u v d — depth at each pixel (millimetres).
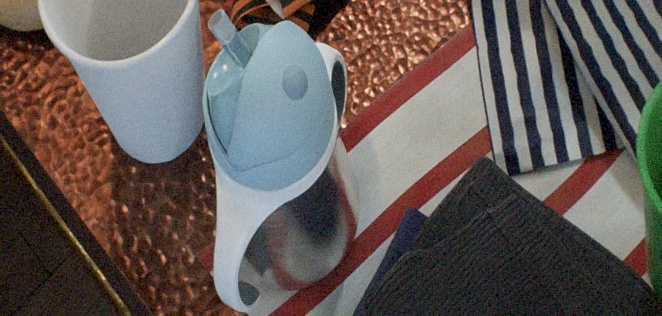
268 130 669
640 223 762
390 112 804
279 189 696
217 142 692
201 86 787
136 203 797
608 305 720
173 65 733
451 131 796
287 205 711
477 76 808
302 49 680
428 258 723
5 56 846
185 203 794
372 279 756
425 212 777
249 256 749
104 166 809
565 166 780
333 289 763
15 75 839
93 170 808
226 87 694
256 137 670
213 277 774
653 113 673
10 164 1783
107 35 803
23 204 1996
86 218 796
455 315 710
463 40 819
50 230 1976
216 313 765
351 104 810
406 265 719
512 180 771
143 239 787
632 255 755
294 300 762
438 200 779
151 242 786
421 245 729
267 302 763
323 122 688
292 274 750
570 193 774
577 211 769
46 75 837
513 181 771
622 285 731
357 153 795
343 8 837
